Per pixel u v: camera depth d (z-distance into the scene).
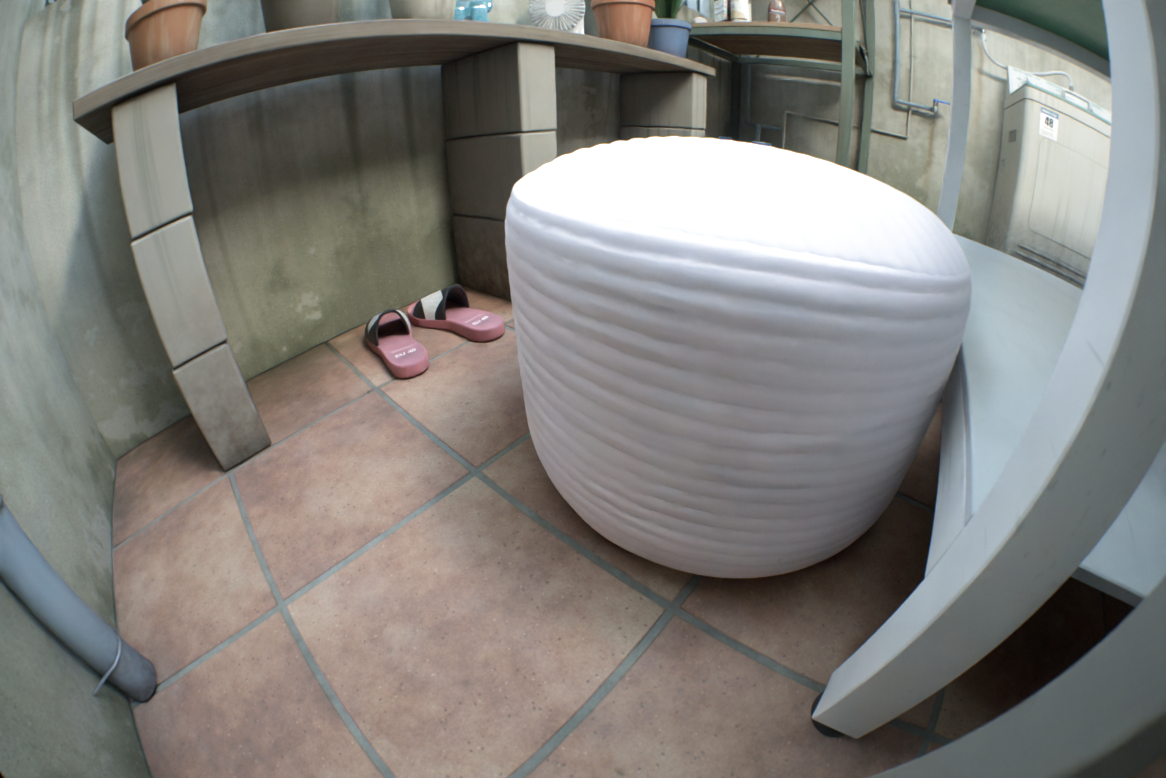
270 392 0.708
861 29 1.279
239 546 0.413
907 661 0.173
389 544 0.445
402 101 0.795
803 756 0.240
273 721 0.247
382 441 0.595
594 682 0.322
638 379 0.286
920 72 1.209
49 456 0.253
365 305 0.931
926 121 1.313
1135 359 0.060
